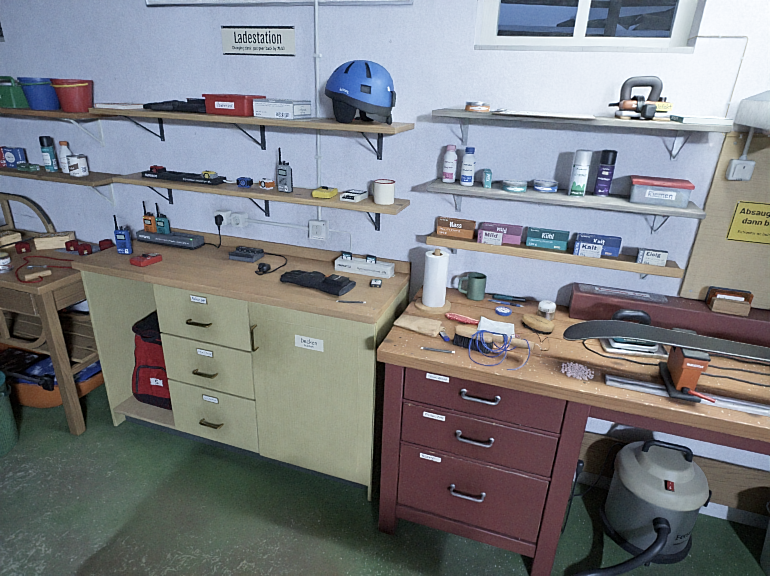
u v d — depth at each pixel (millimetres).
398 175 2012
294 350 1921
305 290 1925
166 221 2353
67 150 2423
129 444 2384
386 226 2110
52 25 2289
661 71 1604
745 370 1547
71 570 1772
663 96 1627
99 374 2588
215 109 1953
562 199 1655
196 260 2194
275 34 1964
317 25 1886
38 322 2727
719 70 1555
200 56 2106
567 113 1714
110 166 2475
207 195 2349
